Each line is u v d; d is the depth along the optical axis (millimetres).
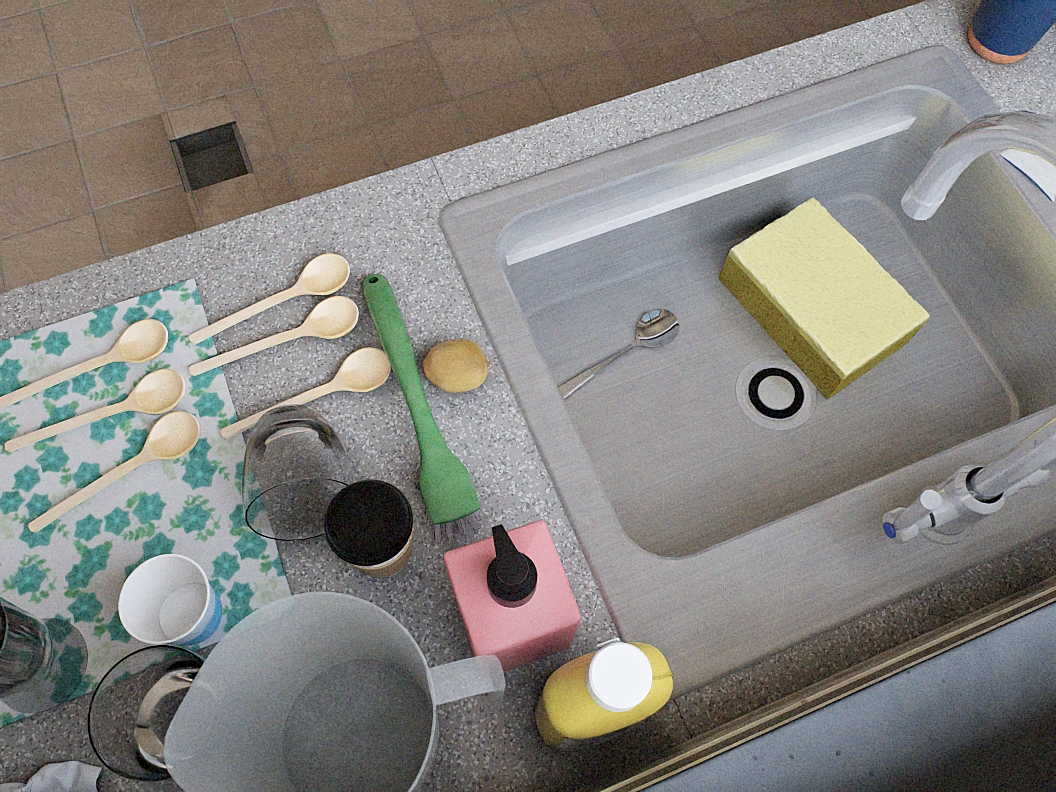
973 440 835
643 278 1093
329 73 2140
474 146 955
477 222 915
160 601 752
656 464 1001
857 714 548
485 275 892
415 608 766
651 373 1044
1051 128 539
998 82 1003
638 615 765
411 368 805
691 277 1095
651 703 577
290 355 856
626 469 998
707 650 755
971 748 542
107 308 869
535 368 853
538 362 856
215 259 896
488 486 810
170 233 1960
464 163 946
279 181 2018
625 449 1007
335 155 2049
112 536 782
